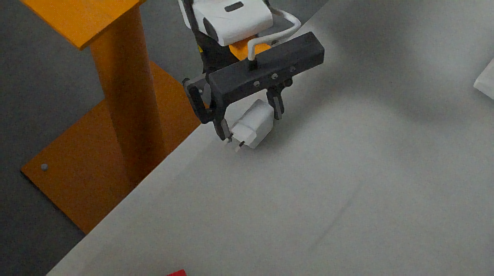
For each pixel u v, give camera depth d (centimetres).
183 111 196.6
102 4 107.9
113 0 108.3
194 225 89.3
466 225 89.2
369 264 86.6
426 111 98.0
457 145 95.2
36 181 185.3
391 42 104.2
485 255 87.0
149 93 153.3
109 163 188.2
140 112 155.6
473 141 95.6
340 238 88.4
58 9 107.4
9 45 210.2
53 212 182.1
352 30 105.3
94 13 106.9
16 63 206.7
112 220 89.5
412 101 98.9
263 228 89.1
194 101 85.9
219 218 89.8
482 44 104.2
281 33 71.5
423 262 86.6
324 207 90.6
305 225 89.3
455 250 87.4
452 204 90.7
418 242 88.0
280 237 88.4
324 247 87.7
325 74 101.2
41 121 196.4
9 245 177.3
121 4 107.8
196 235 88.6
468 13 107.3
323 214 90.1
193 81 85.7
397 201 91.0
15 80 203.6
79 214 180.5
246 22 74.8
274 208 90.5
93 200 182.6
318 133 96.2
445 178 92.7
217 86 72.2
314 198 91.2
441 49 103.6
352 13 107.0
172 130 193.5
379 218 89.7
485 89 97.1
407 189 91.8
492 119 97.4
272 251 87.5
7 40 211.2
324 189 91.9
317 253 87.3
